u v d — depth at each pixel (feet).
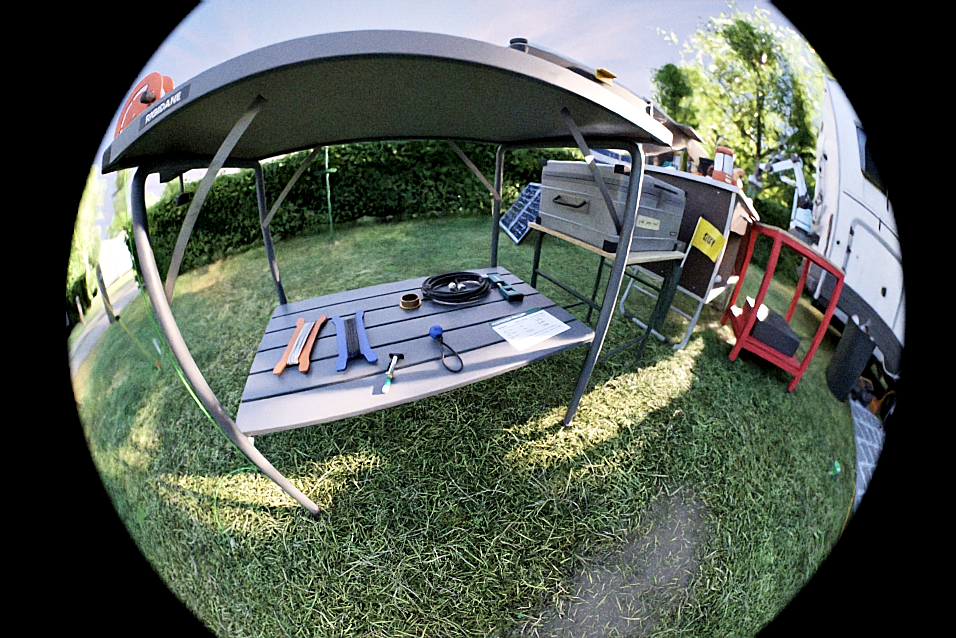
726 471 1.383
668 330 3.556
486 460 1.842
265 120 0.619
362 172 7.488
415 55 0.410
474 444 1.971
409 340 1.588
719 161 1.826
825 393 1.578
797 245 1.553
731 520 0.960
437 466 1.765
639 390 2.484
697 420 2.021
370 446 1.836
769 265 2.011
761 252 10.354
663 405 2.251
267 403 0.972
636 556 1.024
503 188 10.304
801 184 1.414
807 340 3.235
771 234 1.994
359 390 1.166
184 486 0.735
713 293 2.654
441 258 5.934
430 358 1.429
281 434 1.723
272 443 1.597
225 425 0.650
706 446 1.716
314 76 0.425
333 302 1.929
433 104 0.965
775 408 1.856
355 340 1.466
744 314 3.131
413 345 1.518
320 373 1.228
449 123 1.426
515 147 1.930
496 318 1.844
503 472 1.751
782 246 8.648
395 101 0.859
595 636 0.542
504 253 6.425
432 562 1.051
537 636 0.621
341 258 5.805
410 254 6.091
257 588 0.457
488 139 2.133
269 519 1.017
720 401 2.206
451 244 7.026
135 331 2.011
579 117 1.009
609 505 1.438
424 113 1.129
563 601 0.837
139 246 0.233
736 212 1.922
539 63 0.533
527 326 1.758
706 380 2.503
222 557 0.485
